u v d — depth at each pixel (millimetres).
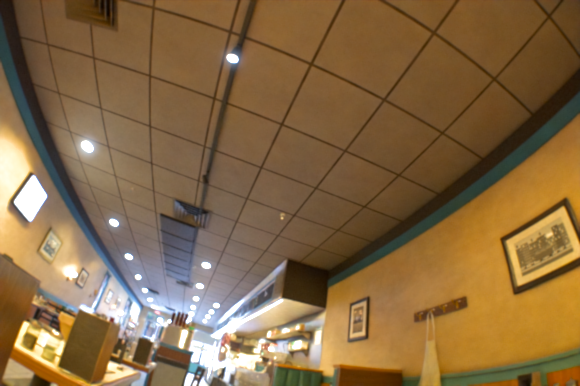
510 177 1771
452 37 1427
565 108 1339
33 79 2161
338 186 2752
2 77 1741
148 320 12517
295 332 4367
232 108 2206
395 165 2391
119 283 7923
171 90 2138
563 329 981
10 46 1674
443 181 2427
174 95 2176
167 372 3325
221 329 8864
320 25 1568
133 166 3083
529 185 1574
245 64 1872
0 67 1665
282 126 2276
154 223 4228
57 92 2283
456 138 2020
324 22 1548
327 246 3786
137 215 4131
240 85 2020
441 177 2392
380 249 3260
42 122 2621
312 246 3854
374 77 1782
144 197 3620
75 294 4784
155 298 10029
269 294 4574
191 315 11397
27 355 408
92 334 523
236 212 3471
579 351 809
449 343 1773
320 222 3327
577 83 1245
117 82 2125
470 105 1761
